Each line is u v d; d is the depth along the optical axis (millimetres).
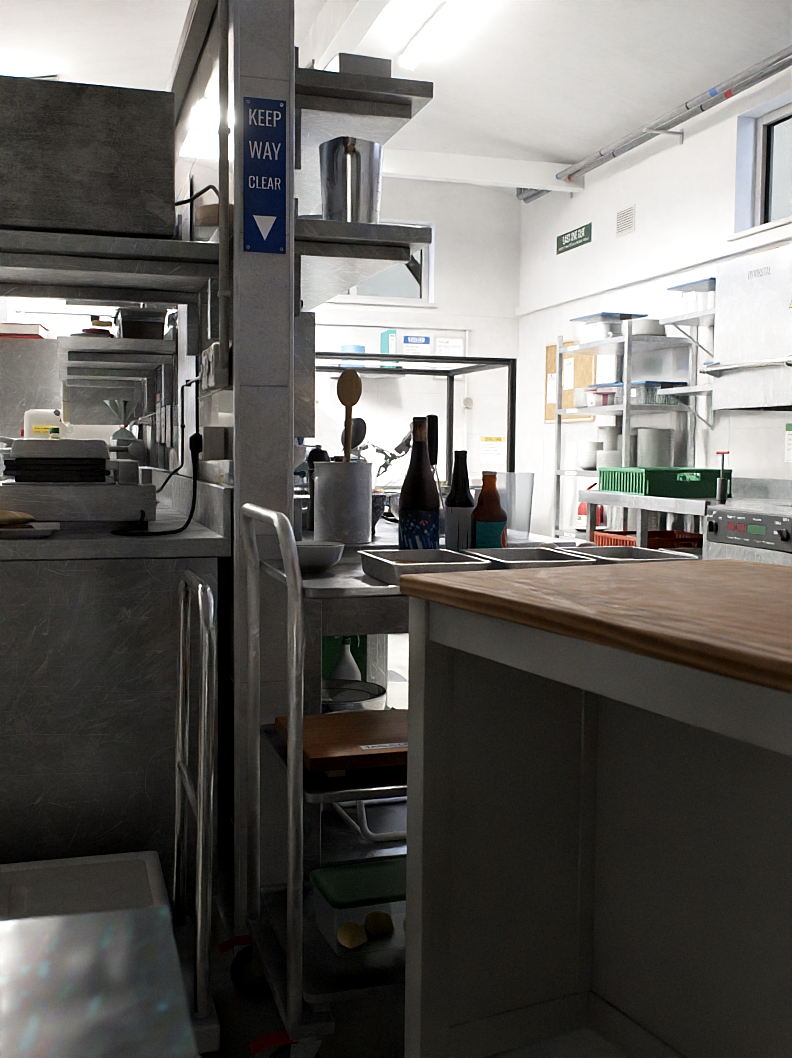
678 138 6425
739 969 1457
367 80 2288
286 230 2232
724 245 5922
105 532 2353
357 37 5667
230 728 2336
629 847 1652
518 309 8600
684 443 6391
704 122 6165
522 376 8629
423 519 2159
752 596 1393
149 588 2232
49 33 5567
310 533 2639
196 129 2797
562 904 1711
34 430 5002
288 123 2219
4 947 762
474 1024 1643
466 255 8533
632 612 1245
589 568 1706
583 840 1716
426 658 1564
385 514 3240
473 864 1630
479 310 8594
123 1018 669
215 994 2205
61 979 717
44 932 786
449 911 1609
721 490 4955
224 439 2374
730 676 1021
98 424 4883
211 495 2431
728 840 1470
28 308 7624
